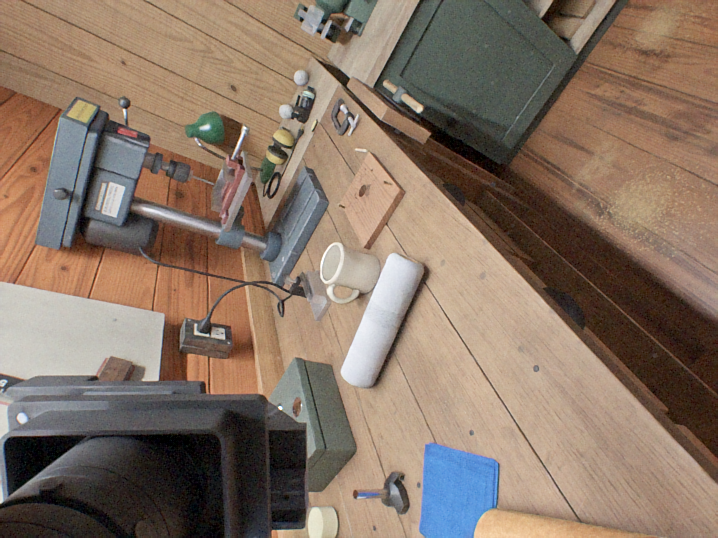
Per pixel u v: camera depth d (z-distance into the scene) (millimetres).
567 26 1553
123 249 1031
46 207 895
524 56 1461
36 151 1252
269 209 1621
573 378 437
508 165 1782
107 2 1398
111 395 172
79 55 1461
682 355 1094
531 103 1576
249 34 1578
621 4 1493
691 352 1079
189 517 149
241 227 1142
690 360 1077
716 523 315
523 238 1313
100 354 795
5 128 1261
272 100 1748
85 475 125
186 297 1097
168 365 898
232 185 1022
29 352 725
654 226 1233
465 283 603
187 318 971
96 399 167
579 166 1495
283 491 189
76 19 1400
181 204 1454
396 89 1105
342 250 755
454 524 508
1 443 148
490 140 1622
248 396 171
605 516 379
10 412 165
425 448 573
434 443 569
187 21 1496
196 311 1075
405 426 631
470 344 566
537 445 451
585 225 1419
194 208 1479
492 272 566
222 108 1708
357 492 563
